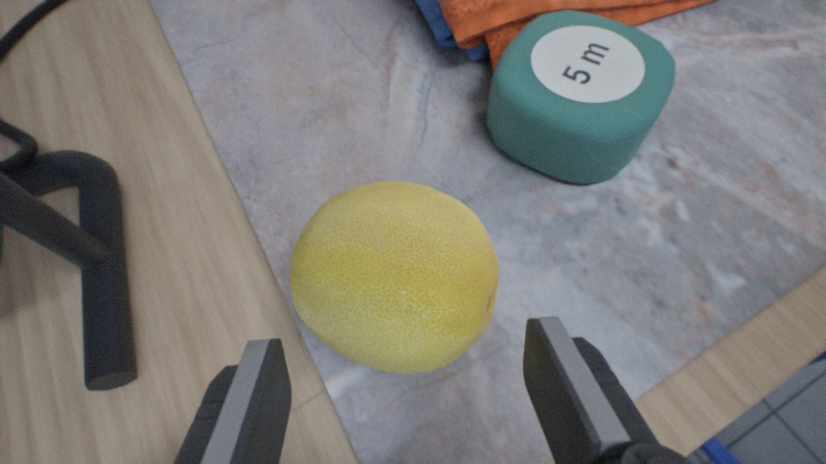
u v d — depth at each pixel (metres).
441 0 0.216
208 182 0.210
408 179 0.202
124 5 0.280
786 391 0.973
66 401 0.165
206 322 0.177
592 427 0.080
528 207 0.191
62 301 0.184
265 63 0.244
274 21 0.261
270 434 0.095
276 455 0.098
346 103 0.226
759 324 0.165
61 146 0.226
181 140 0.224
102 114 0.235
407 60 0.239
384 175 0.204
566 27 0.191
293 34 0.254
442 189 0.198
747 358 0.159
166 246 0.194
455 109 0.221
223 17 0.265
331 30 0.254
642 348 0.161
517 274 0.177
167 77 0.246
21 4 0.287
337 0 0.267
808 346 0.160
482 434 0.150
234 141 0.218
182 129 0.227
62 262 0.193
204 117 0.227
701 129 0.207
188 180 0.211
